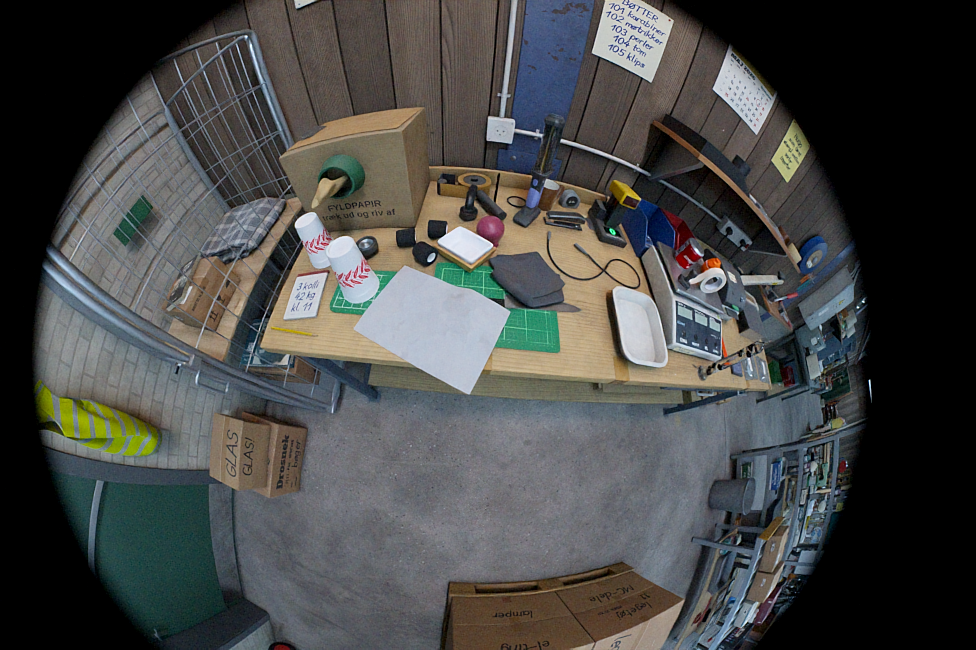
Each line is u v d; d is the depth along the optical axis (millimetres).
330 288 553
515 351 495
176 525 485
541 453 1249
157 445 409
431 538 1084
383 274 559
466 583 965
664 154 387
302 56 196
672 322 463
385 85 379
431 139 587
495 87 383
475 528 1106
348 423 1303
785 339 816
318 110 420
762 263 495
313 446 1247
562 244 611
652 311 508
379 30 179
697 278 427
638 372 478
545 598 767
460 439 1282
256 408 1218
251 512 1048
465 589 900
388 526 1103
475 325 489
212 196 593
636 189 594
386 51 259
